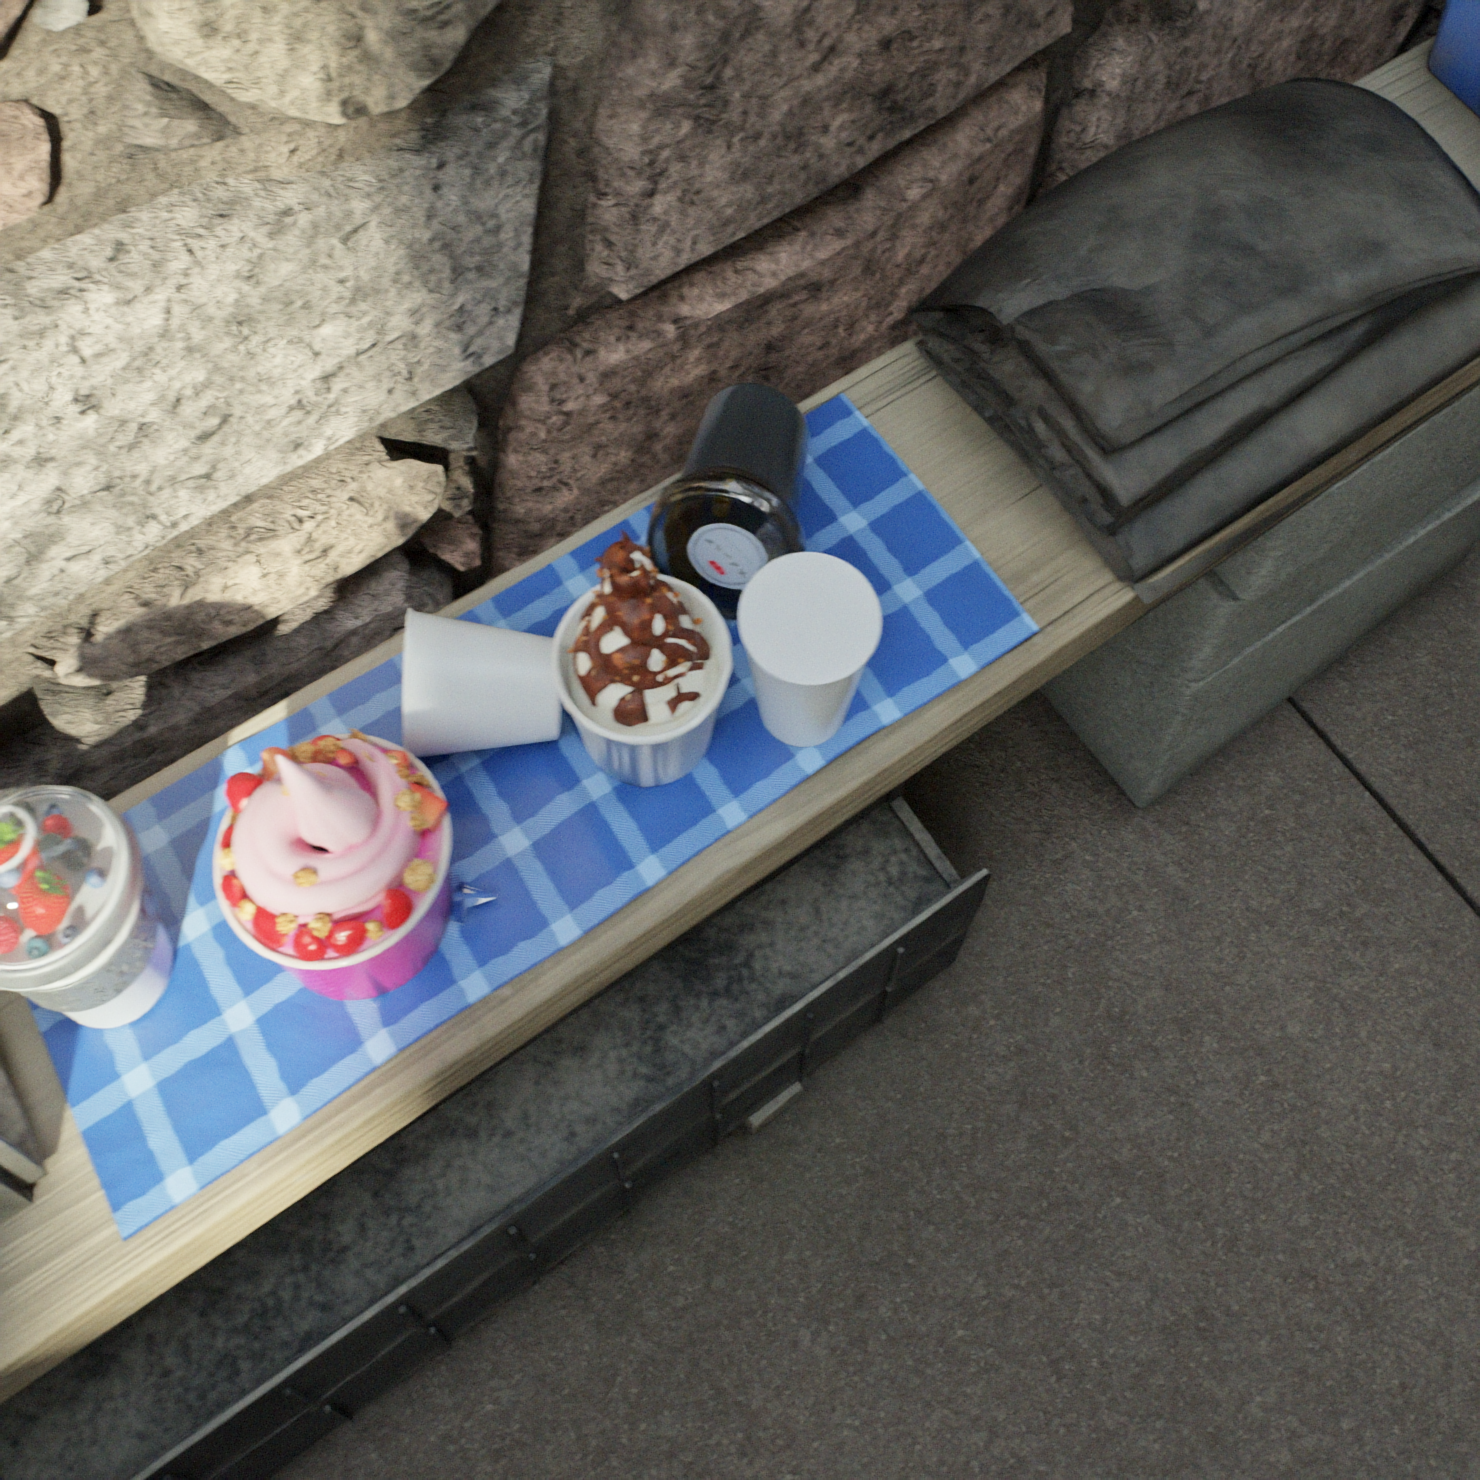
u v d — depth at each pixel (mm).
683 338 918
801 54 809
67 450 691
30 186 602
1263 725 1341
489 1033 738
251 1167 704
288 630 903
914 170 953
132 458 720
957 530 885
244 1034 732
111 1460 934
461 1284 970
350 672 830
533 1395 1068
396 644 840
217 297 685
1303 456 894
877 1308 1102
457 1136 1034
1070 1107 1175
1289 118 951
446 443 857
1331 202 905
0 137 581
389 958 707
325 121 652
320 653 904
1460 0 1033
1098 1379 1083
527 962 753
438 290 772
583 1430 1058
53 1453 935
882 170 950
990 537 885
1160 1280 1116
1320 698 1356
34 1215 691
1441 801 1310
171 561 820
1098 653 1222
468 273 779
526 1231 975
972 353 896
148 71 616
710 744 814
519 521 970
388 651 837
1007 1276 1115
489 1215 1010
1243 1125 1172
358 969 700
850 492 896
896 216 950
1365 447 942
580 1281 1105
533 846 783
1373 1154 1164
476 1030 737
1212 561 913
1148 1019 1211
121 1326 971
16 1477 929
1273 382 867
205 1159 704
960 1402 1073
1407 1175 1158
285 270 699
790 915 1117
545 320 868
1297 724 1342
